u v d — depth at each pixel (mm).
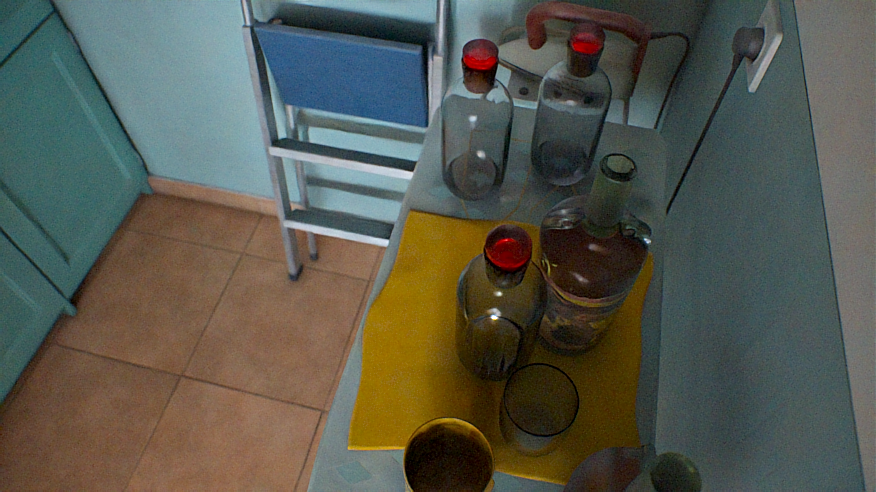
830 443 438
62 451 1594
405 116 1422
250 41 1327
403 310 827
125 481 1551
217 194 2003
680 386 839
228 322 1805
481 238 893
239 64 1530
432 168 969
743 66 827
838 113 526
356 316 1817
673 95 1298
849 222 473
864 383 413
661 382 945
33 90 1502
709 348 747
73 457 1585
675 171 1137
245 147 1787
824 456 443
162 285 1876
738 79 840
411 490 583
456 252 879
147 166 1985
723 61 938
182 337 1777
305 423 1634
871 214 444
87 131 1705
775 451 520
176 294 1858
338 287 1871
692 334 830
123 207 1909
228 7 1396
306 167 1794
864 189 460
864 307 430
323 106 1462
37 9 1461
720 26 997
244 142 1770
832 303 473
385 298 837
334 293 1859
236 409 1656
